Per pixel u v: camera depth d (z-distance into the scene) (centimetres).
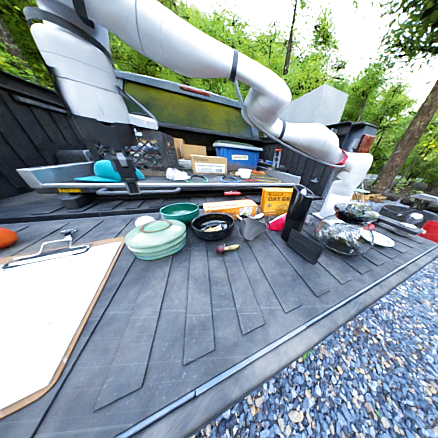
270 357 17.5
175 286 25.2
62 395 13.5
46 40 15.8
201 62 20.8
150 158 72.8
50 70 17.6
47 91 70.6
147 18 16.9
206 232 34.0
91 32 18.8
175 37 18.5
